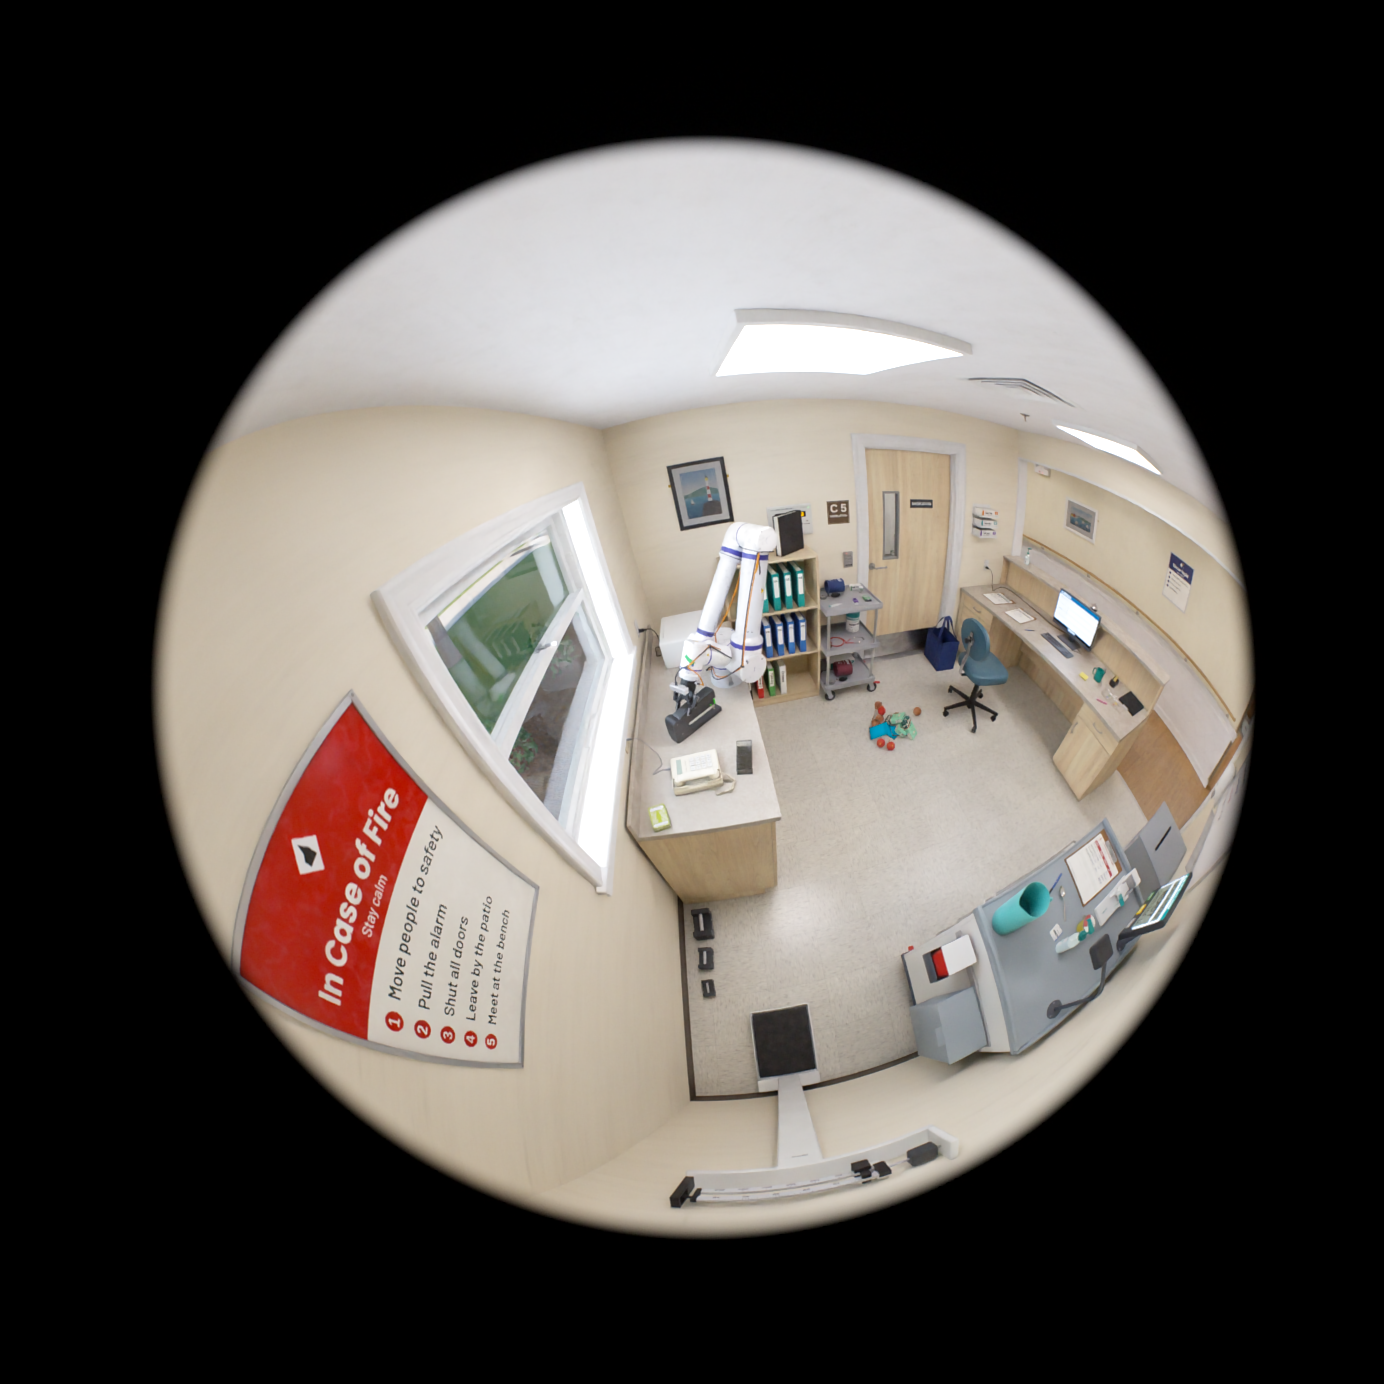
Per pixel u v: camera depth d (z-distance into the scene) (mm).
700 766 1513
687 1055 1074
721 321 460
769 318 411
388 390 244
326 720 253
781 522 2219
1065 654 1752
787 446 2093
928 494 2339
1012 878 1400
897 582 2865
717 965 1547
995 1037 393
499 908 492
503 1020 348
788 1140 296
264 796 134
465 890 428
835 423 1968
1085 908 499
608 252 158
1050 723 2147
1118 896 386
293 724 199
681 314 401
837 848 1981
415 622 435
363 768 302
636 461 2113
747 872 1619
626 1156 268
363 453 275
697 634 1723
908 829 1940
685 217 107
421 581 449
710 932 1618
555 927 647
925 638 3255
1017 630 2123
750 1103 748
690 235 146
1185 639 939
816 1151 211
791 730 2848
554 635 1247
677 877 1601
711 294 325
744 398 1722
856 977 1320
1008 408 973
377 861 279
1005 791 1881
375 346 121
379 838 297
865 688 3055
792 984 1381
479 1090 186
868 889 1715
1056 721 2135
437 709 481
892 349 511
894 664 3233
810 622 2861
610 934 900
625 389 970
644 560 2579
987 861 1566
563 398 840
